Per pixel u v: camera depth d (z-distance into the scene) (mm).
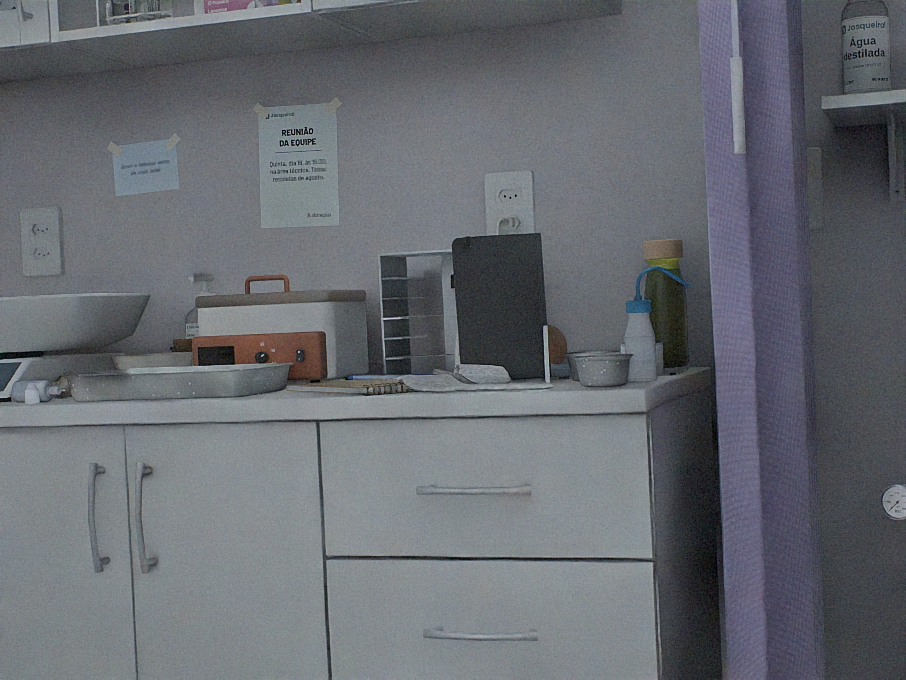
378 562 1960
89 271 2690
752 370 1872
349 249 2526
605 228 2383
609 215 2380
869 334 2259
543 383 1921
